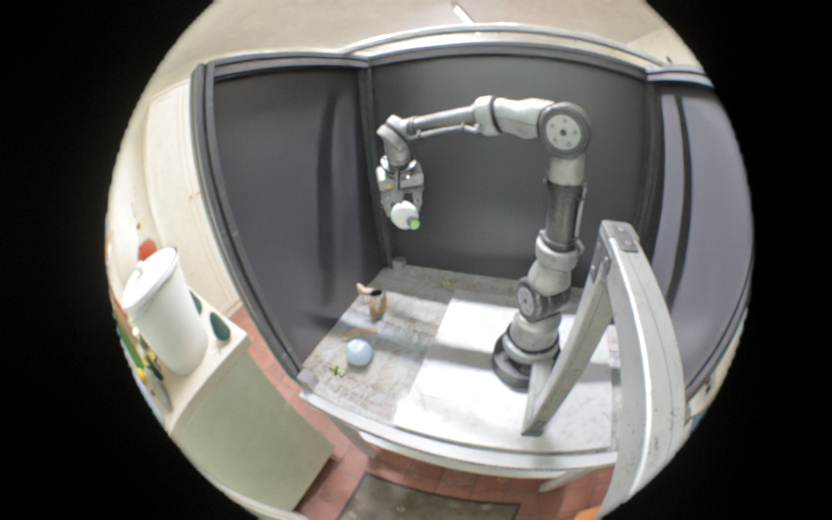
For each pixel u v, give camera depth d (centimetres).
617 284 14.5
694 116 25.5
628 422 7.0
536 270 44.5
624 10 84.2
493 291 86.8
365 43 52.8
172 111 93.3
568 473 51.9
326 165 66.2
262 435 53.0
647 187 55.6
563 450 35.9
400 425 47.0
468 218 85.9
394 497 74.5
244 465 40.0
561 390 27.7
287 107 48.8
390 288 92.0
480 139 72.4
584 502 50.2
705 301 25.7
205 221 153.2
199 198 144.1
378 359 65.6
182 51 66.7
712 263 24.9
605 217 68.8
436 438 45.2
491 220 83.4
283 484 53.0
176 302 37.4
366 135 79.1
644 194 56.9
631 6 66.9
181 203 127.6
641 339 9.2
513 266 88.4
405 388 57.5
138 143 79.7
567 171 32.4
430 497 74.7
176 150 111.5
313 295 67.2
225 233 36.8
